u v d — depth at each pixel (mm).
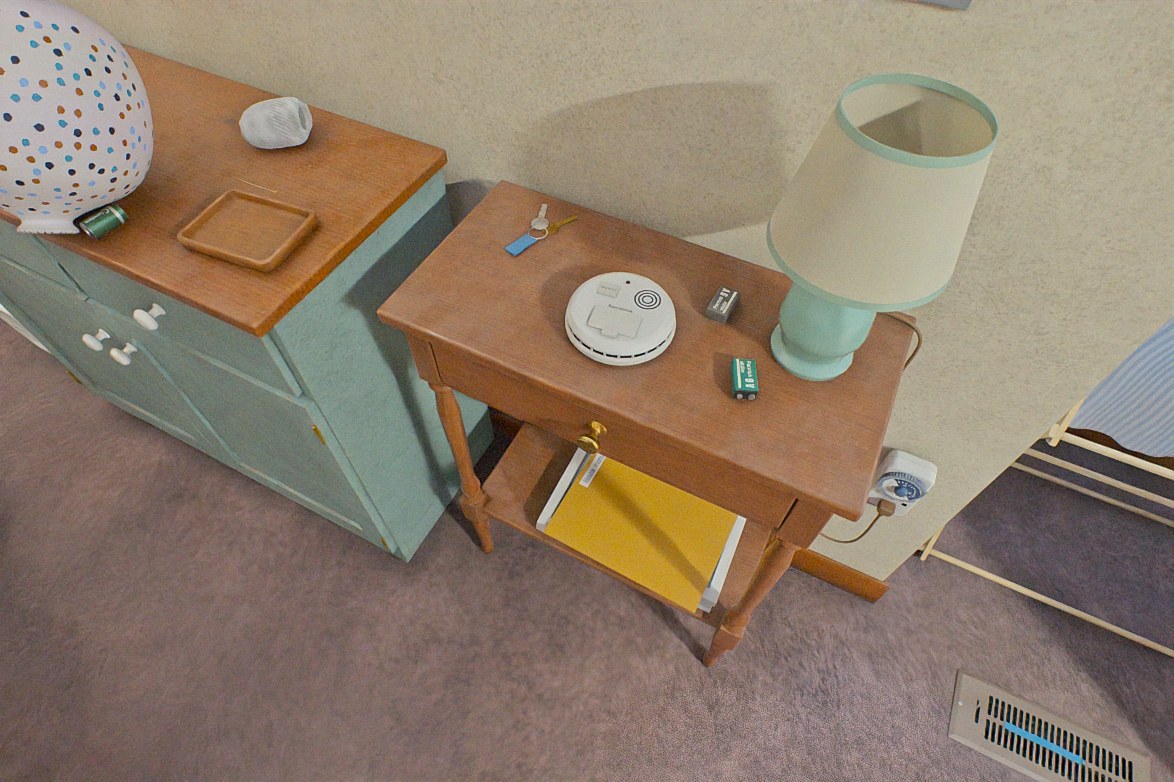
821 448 683
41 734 1230
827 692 1282
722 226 864
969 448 950
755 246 863
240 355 897
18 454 1589
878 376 740
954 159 486
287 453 1179
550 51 792
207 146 958
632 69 760
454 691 1279
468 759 1210
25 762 1203
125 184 811
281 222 851
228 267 807
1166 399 1062
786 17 643
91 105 733
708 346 765
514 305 802
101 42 751
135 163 805
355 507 1206
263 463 1328
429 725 1243
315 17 926
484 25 808
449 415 984
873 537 1229
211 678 1290
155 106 1020
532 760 1209
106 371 1380
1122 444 1161
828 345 682
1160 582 1417
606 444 809
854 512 642
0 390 1702
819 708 1264
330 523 1487
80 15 747
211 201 883
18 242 991
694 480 774
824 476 664
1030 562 1442
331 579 1410
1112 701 1275
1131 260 660
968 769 1205
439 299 807
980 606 1383
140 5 1085
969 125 553
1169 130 568
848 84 662
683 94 753
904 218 519
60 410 1666
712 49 700
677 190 855
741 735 1236
